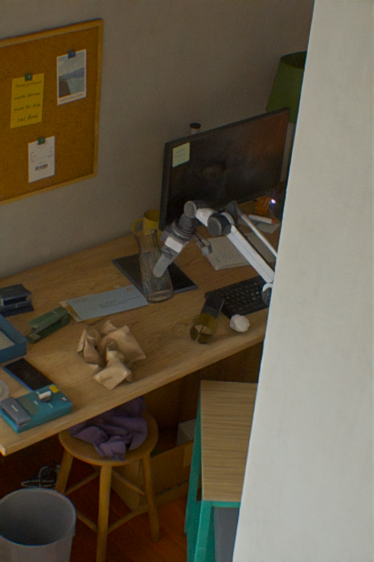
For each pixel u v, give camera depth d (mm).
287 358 2001
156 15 3489
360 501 1967
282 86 3828
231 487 3054
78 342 3323
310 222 1850
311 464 2040
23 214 3526
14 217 3508
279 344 2006
